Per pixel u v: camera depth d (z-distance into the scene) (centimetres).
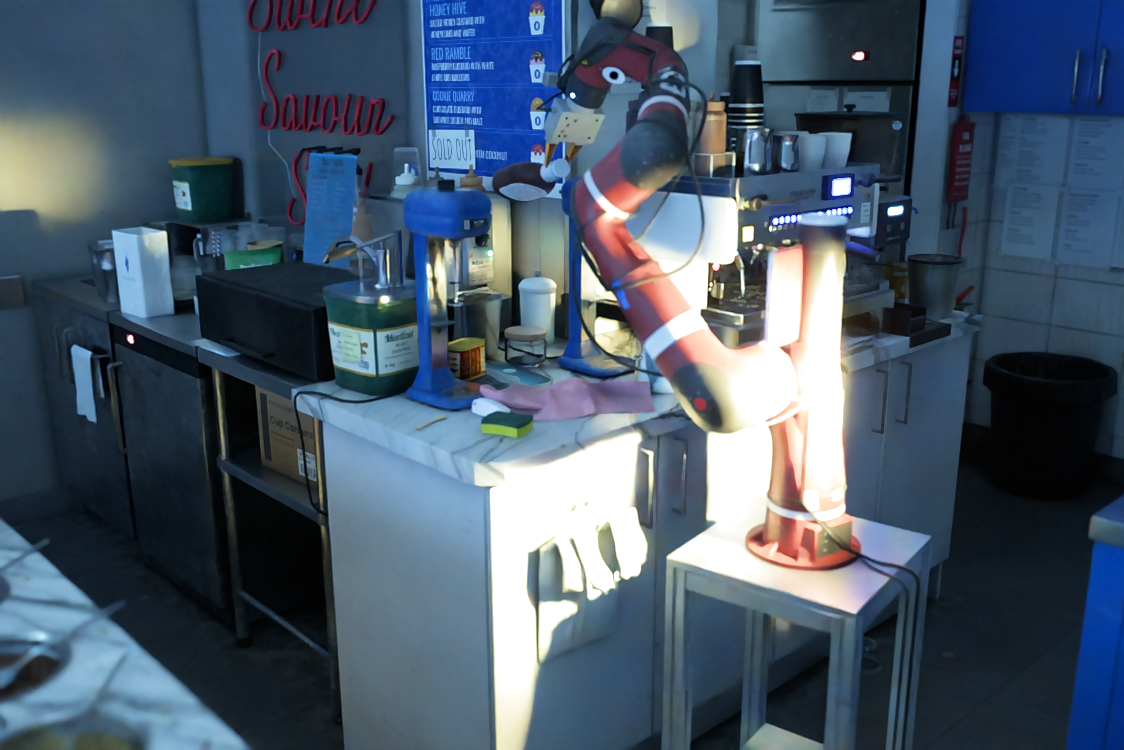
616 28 207.4
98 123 385.5
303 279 276.4
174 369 299.8
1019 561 359.3
